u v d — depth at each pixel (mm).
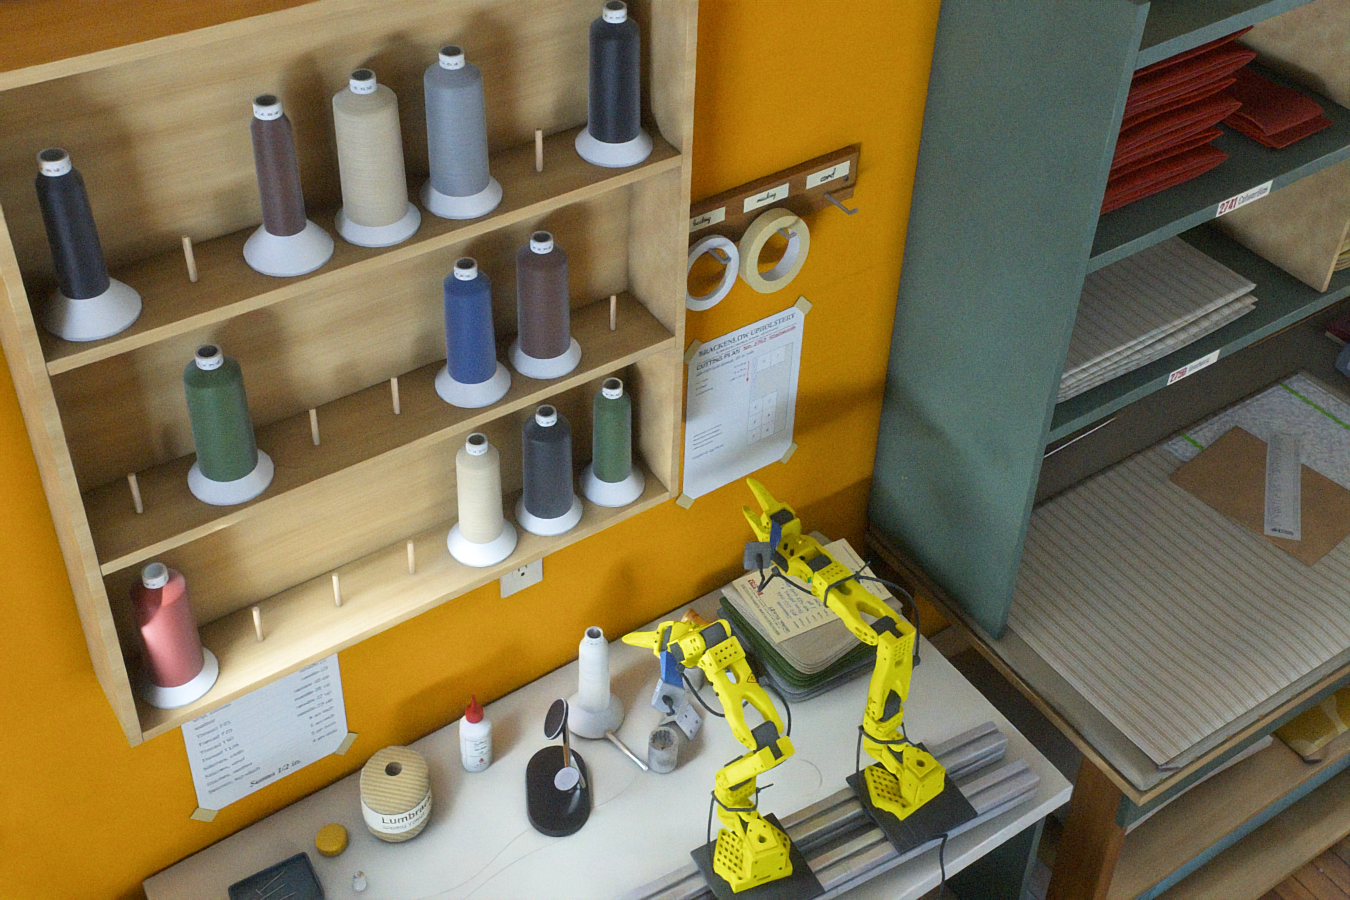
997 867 2519
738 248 2149
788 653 2377
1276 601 2631
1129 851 2750
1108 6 1933
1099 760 2418
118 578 1855
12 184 1539
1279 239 2615
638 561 2437
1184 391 3046
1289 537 2736
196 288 1623
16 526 1754
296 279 1642
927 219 2346
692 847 2216
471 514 2028
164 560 1880
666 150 1867
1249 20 2042
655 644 2108
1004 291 2252
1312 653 2547
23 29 1419
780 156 2153
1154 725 2421
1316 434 2954
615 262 2056
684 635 2053
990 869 2538
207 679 1890
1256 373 3095
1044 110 2075
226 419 1709
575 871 2180
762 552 2185
